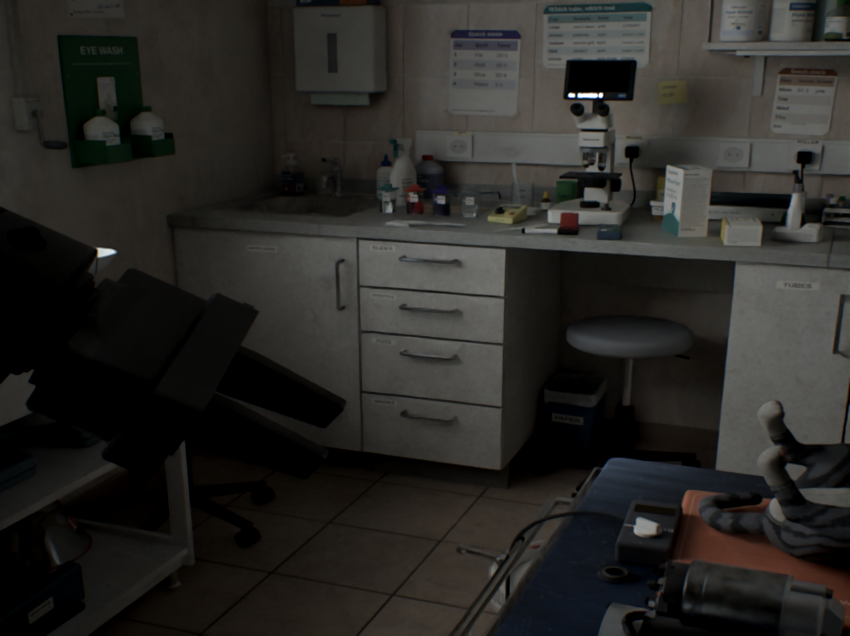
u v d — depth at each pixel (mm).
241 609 2350
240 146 3316
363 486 3017
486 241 2686
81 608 2149
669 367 3267
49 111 2518
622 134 3080
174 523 2416
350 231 2812
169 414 435
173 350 463
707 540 1223
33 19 2433
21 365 453
